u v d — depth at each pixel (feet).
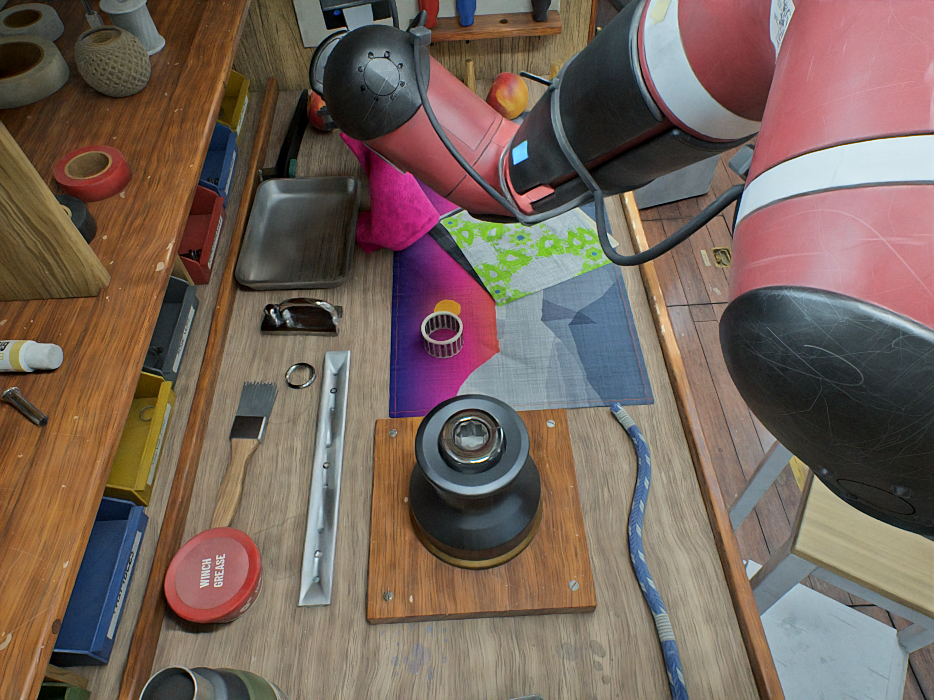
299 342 2.832
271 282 2.922
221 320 2.808
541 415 2.488
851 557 2.180
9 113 2.359
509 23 3.578
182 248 3.183
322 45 2.005
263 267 3.101
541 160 1.433
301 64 3.863
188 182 2.050
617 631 2.095
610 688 2.001
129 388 1.609
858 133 0.553
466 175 1.786
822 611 4.069
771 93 0.691
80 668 2.097
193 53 2.493
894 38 0.554
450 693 2.009
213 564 2.108
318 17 3.623
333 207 3.334
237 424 2.544
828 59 0.601
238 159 3.597
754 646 2.008
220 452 2.529
